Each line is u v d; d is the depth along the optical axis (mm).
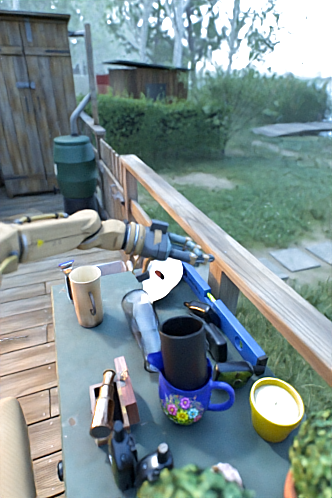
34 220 453
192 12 19454
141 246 535
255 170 6564
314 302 2711
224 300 871
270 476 497
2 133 3234
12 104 3150
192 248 573
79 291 730
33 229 418
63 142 2536
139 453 525
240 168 6697
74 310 839
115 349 722
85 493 474
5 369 1528
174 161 7024
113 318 813
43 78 3142
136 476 451
